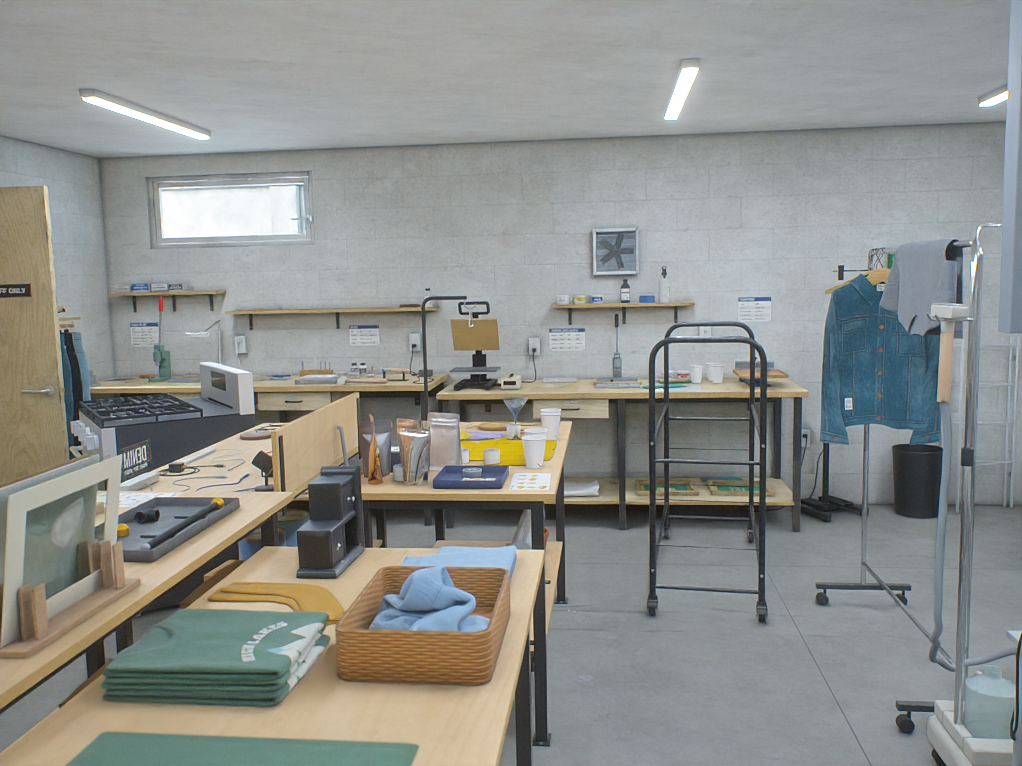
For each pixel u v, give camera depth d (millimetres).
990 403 5683
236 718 1482
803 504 5866
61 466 1799
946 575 4453
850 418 3840
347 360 6127
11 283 4677
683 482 5732
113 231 6211
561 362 5963
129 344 6293
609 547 5036
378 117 4869
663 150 5732
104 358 6205
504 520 5645
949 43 3542
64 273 5757
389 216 5981
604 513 5757
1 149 5170
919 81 4251
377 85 4069
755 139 5661
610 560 4806
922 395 3761
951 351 2489
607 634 3817
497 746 1375
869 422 3827
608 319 5895
